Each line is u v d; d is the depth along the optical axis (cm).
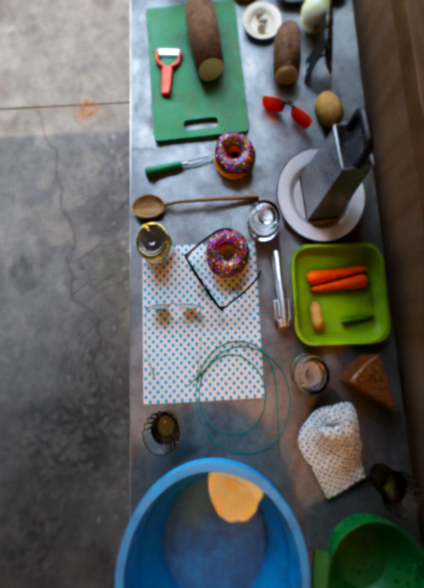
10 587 133.0
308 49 75.1
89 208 159.0
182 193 69.6
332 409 58.1
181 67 73.2
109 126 166.1
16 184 161.3
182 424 62.1
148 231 61.9
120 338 148.9
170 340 64.5
